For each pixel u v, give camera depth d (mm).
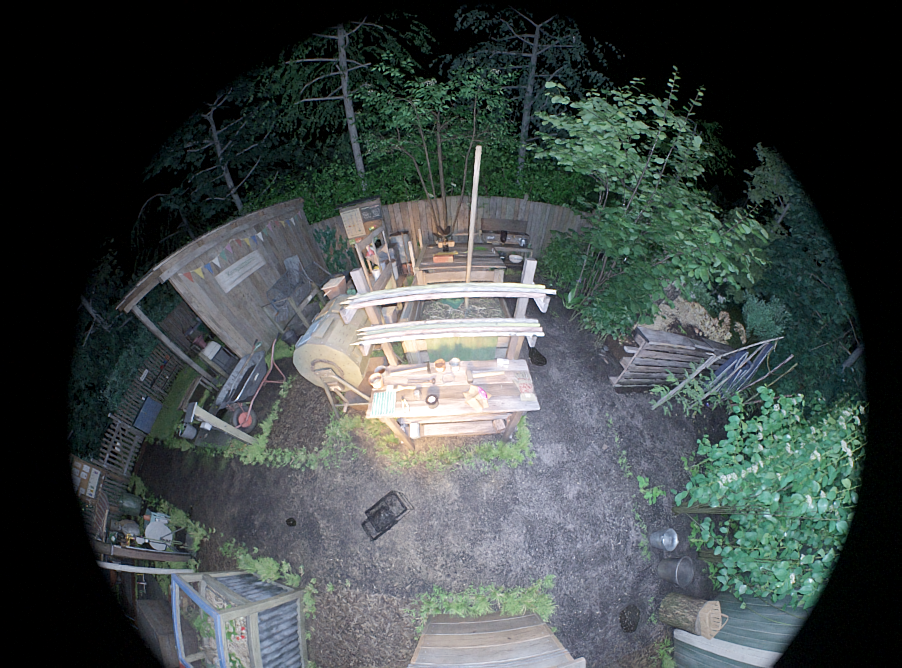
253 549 1122
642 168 983
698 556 1020
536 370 2309
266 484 1505
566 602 1064
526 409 1175
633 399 2081
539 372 2293
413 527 1424
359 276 774
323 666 652
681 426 1860
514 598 1121
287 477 1571
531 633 734
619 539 1291
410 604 1087
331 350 1161
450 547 1348
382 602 1077
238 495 1387
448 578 1216
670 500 1404
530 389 1211
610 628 870
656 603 893
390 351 1242
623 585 1064
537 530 1403
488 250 2223
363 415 1980
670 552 1129
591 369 2338
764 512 436
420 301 2161
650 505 1412
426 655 590
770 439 621
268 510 1365
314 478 1596
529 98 2201
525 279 858
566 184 2858
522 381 1228
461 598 1117
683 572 894
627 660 643
